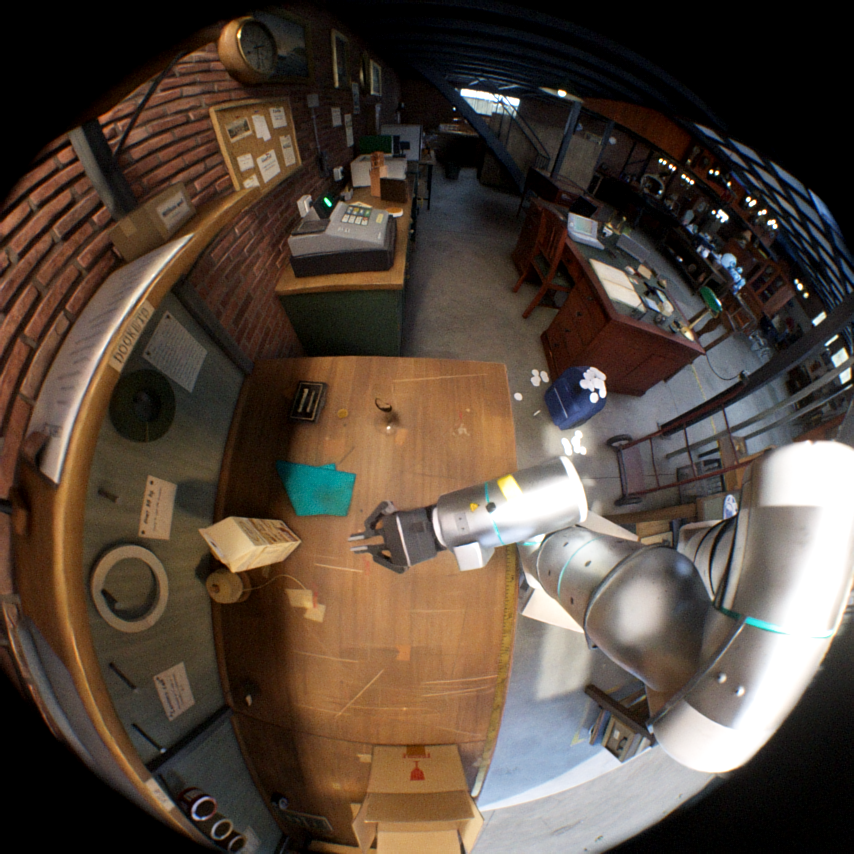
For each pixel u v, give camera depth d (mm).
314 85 373
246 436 638
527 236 1887
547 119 2453
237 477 600
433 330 1887
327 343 1197
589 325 1270
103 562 194
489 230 2535
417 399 684
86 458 103
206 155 254
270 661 439
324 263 803
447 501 354
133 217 121
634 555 145
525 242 1955
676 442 1641
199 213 211
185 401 462
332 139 843
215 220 192
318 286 841
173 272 165
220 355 571
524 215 2838
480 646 478
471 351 1829
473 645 480
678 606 89
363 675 445
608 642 115
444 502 355
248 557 360
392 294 906
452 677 448
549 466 311
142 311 143
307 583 522
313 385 674
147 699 146
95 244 138
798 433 1885
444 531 332
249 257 640
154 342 342
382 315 1019
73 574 67
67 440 88
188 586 416
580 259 1212
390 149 1224
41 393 103
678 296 2543
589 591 162
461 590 528
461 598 521
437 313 1952
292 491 578
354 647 472
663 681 57
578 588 180
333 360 721
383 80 1078
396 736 371
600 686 988
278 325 945
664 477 1533
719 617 51
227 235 498
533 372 1785
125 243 147
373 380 700
